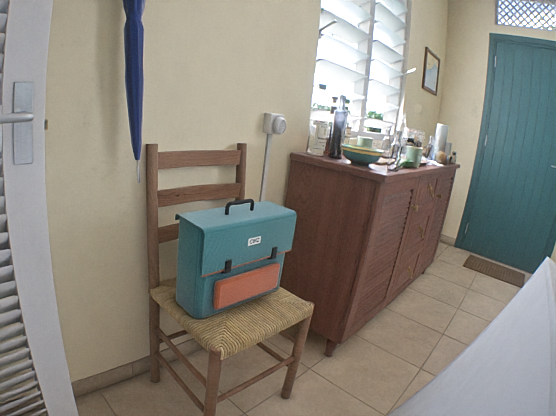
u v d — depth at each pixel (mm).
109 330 1120
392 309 1869
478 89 2622
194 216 952
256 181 1417
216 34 1095
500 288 2117
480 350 616
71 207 930
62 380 734
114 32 871
